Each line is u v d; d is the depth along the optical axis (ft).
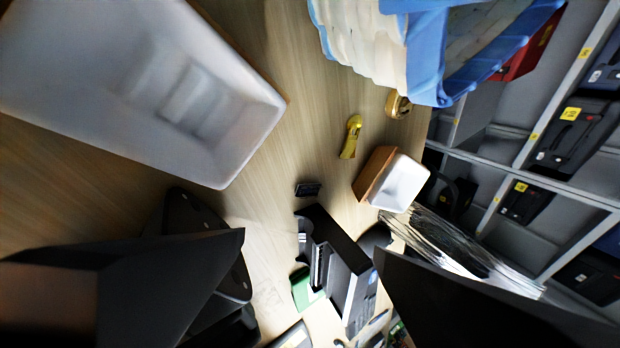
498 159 5.426
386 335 3.600
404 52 0.320
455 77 0.415
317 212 0.864
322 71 0.632
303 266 1.121
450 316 0.207
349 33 0.409
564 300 5.464
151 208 0.560
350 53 0.450
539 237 5.353
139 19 0.338
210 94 0.441
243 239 0.387
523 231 5.598
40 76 0.284
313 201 0.907
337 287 0.784
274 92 0.422
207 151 0.485
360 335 2.582
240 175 0.653
